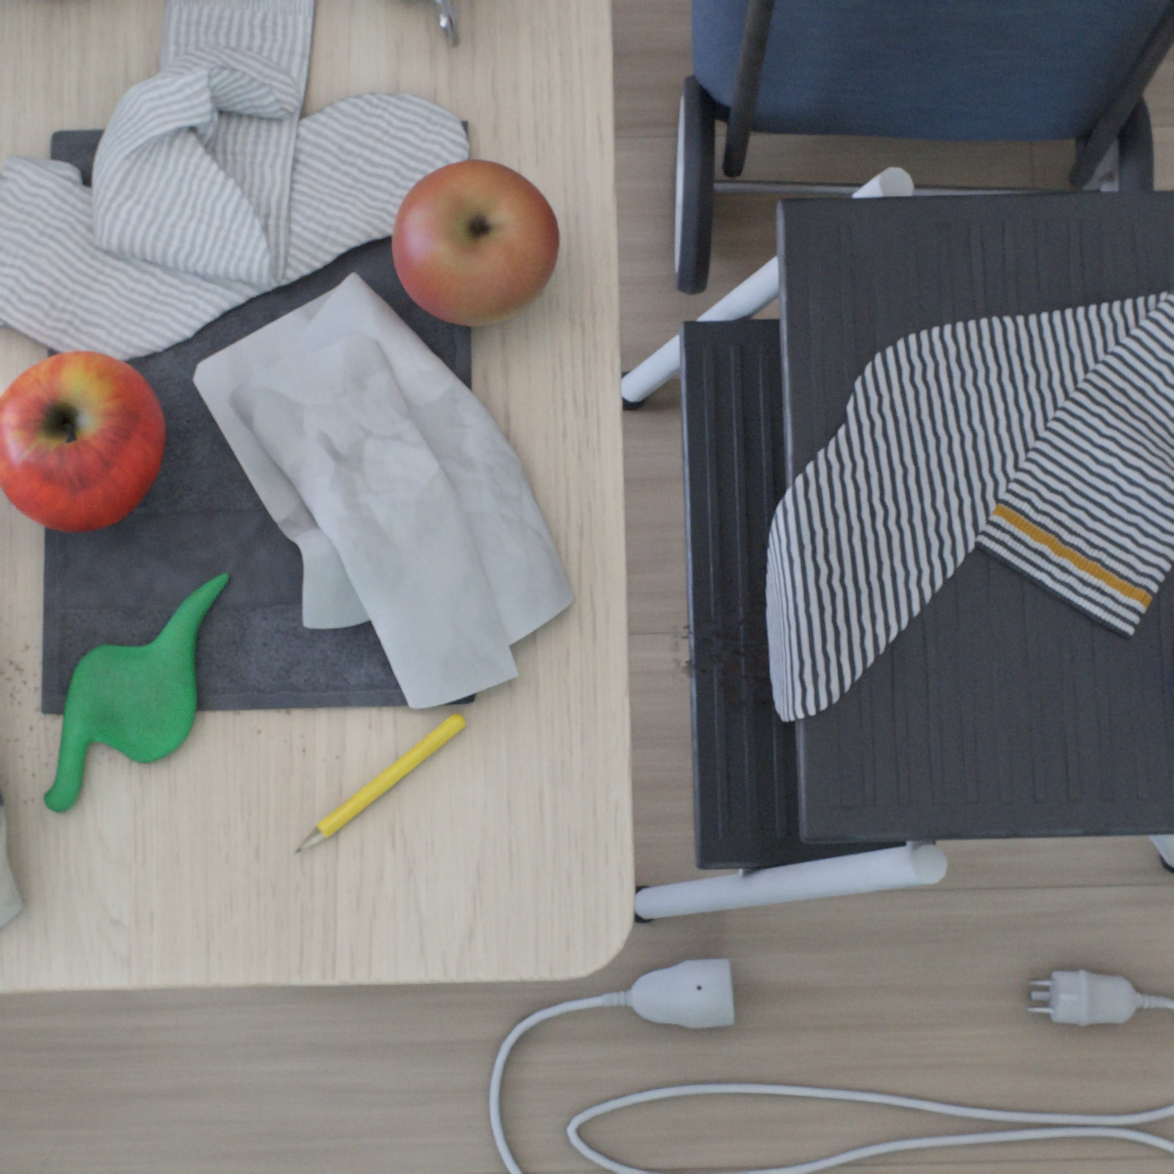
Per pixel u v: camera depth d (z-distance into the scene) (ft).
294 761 3.234
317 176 3.352
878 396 4.226
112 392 3.105
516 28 3.422
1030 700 4.137
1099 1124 5.501
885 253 4.285
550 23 3.423
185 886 3.204
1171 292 4.238
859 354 4.251
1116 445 4.181
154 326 3.314
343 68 3.411
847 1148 5.508
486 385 3.328
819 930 5.597
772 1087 5.512
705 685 4.923
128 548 3.271
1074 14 4.833
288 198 3.334
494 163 3.189
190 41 3.403
